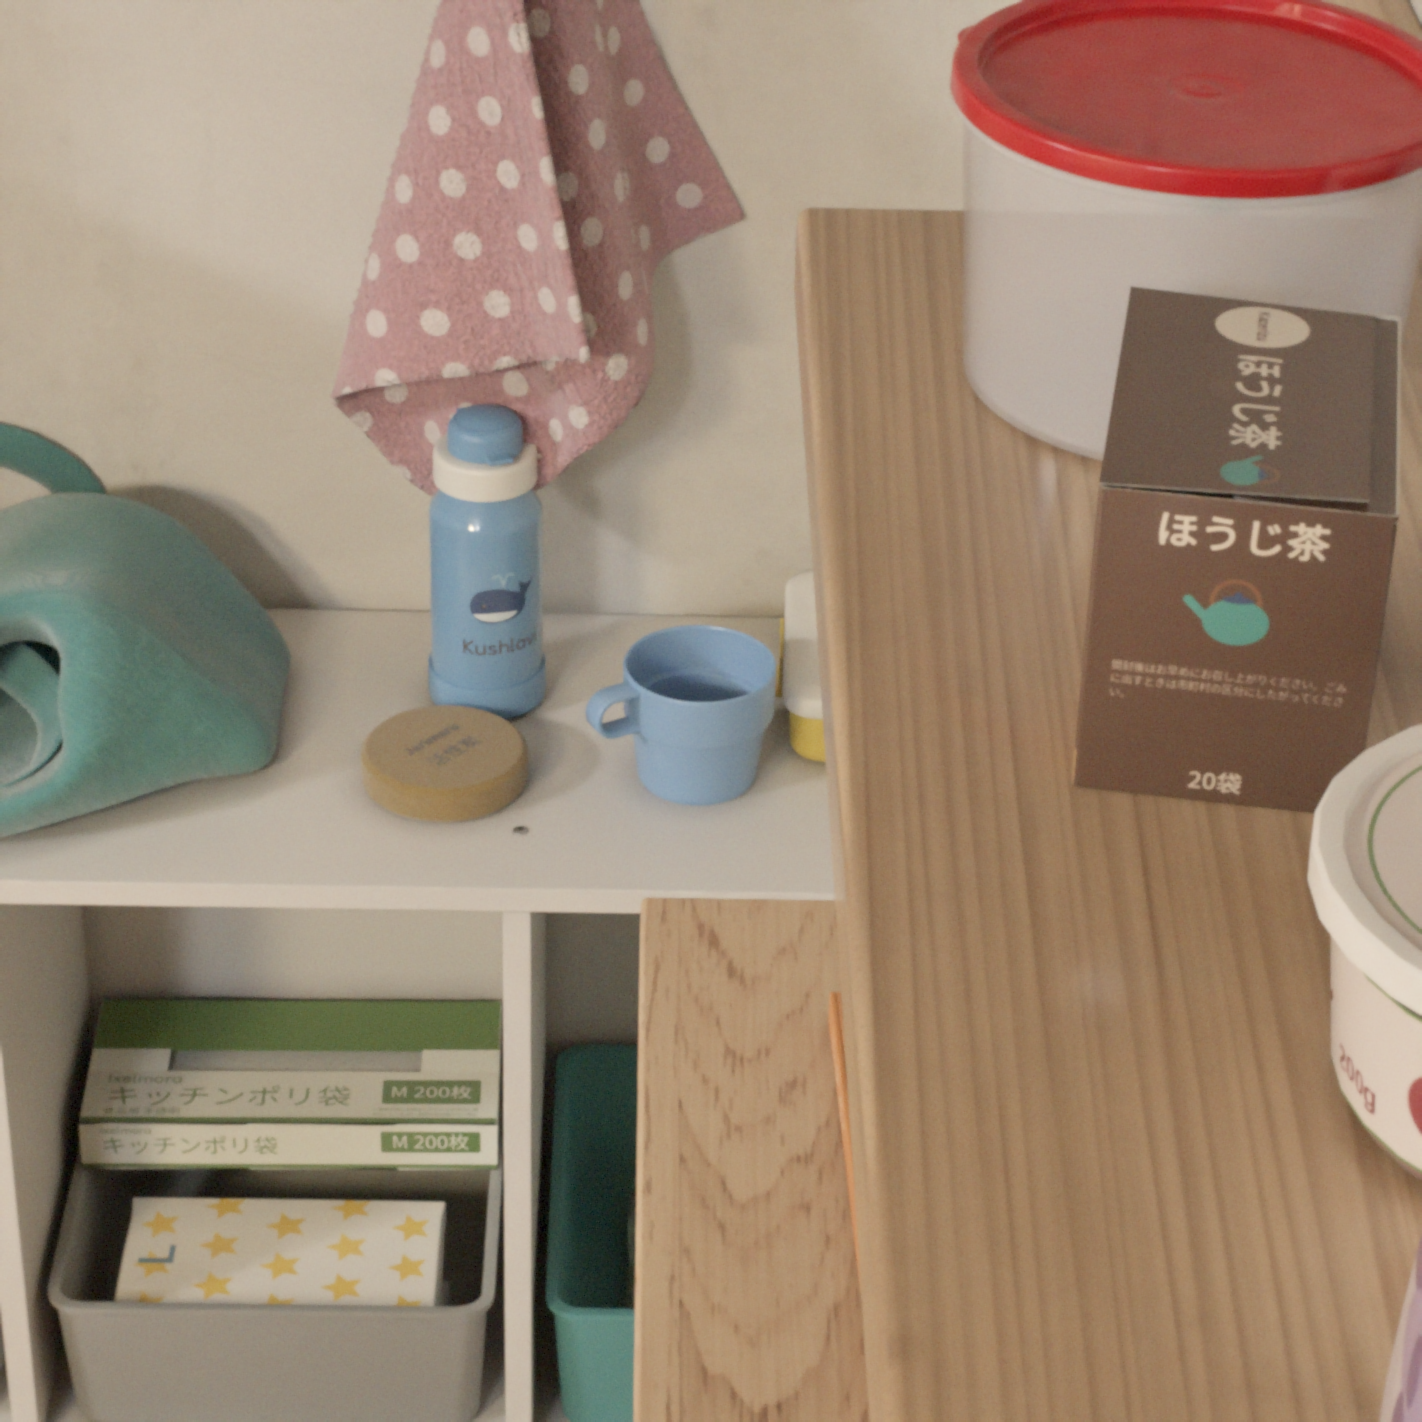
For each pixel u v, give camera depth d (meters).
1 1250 2.044
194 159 2.016
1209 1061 0.711
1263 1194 0.677
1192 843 0.777
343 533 2.143
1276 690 0.773
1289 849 0.776
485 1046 2.242
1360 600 0.758
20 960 2.026
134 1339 2.099
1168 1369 0.635
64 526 1.988
